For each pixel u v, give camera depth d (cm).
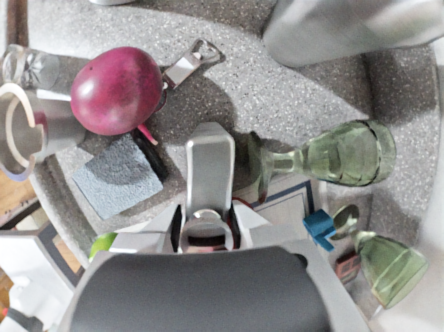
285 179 20.8
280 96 17.9
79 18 13.0
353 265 26.3
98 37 14.3
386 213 20.2
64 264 30.3
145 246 5.5
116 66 9.5
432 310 9.1
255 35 15.7
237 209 9.0
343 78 17.5
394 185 18.0
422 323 10.0
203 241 7.3
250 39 15.9
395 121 15.6
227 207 9.0
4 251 24.8
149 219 21.3
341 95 18.1
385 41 5.2
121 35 14.6
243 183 20.6
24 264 26.0
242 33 15.6
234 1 14.4
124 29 14.4
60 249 131.8
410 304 13.9
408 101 12.7
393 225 18.7
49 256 26.7
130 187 17.3
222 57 16.3
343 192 22.3
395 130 16.0
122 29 14.4
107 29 14.1
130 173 16.9
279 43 12.9
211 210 8.9
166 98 16.6
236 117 18.3
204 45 15.8
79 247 19.3
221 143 7.9
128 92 10.3
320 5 6.2
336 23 6.4
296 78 17.4
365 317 26.5
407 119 13.6
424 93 10.2
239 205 9.5
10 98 8.5
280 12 9.9
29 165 9.1
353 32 6.1
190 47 15.8
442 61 7.1
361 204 23.4
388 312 18.9
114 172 16.7
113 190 17.3
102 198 17.5
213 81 17.0
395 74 13.1
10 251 24.7
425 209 12.8
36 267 26.2
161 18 14.5
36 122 8.9
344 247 26.1
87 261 19.8
